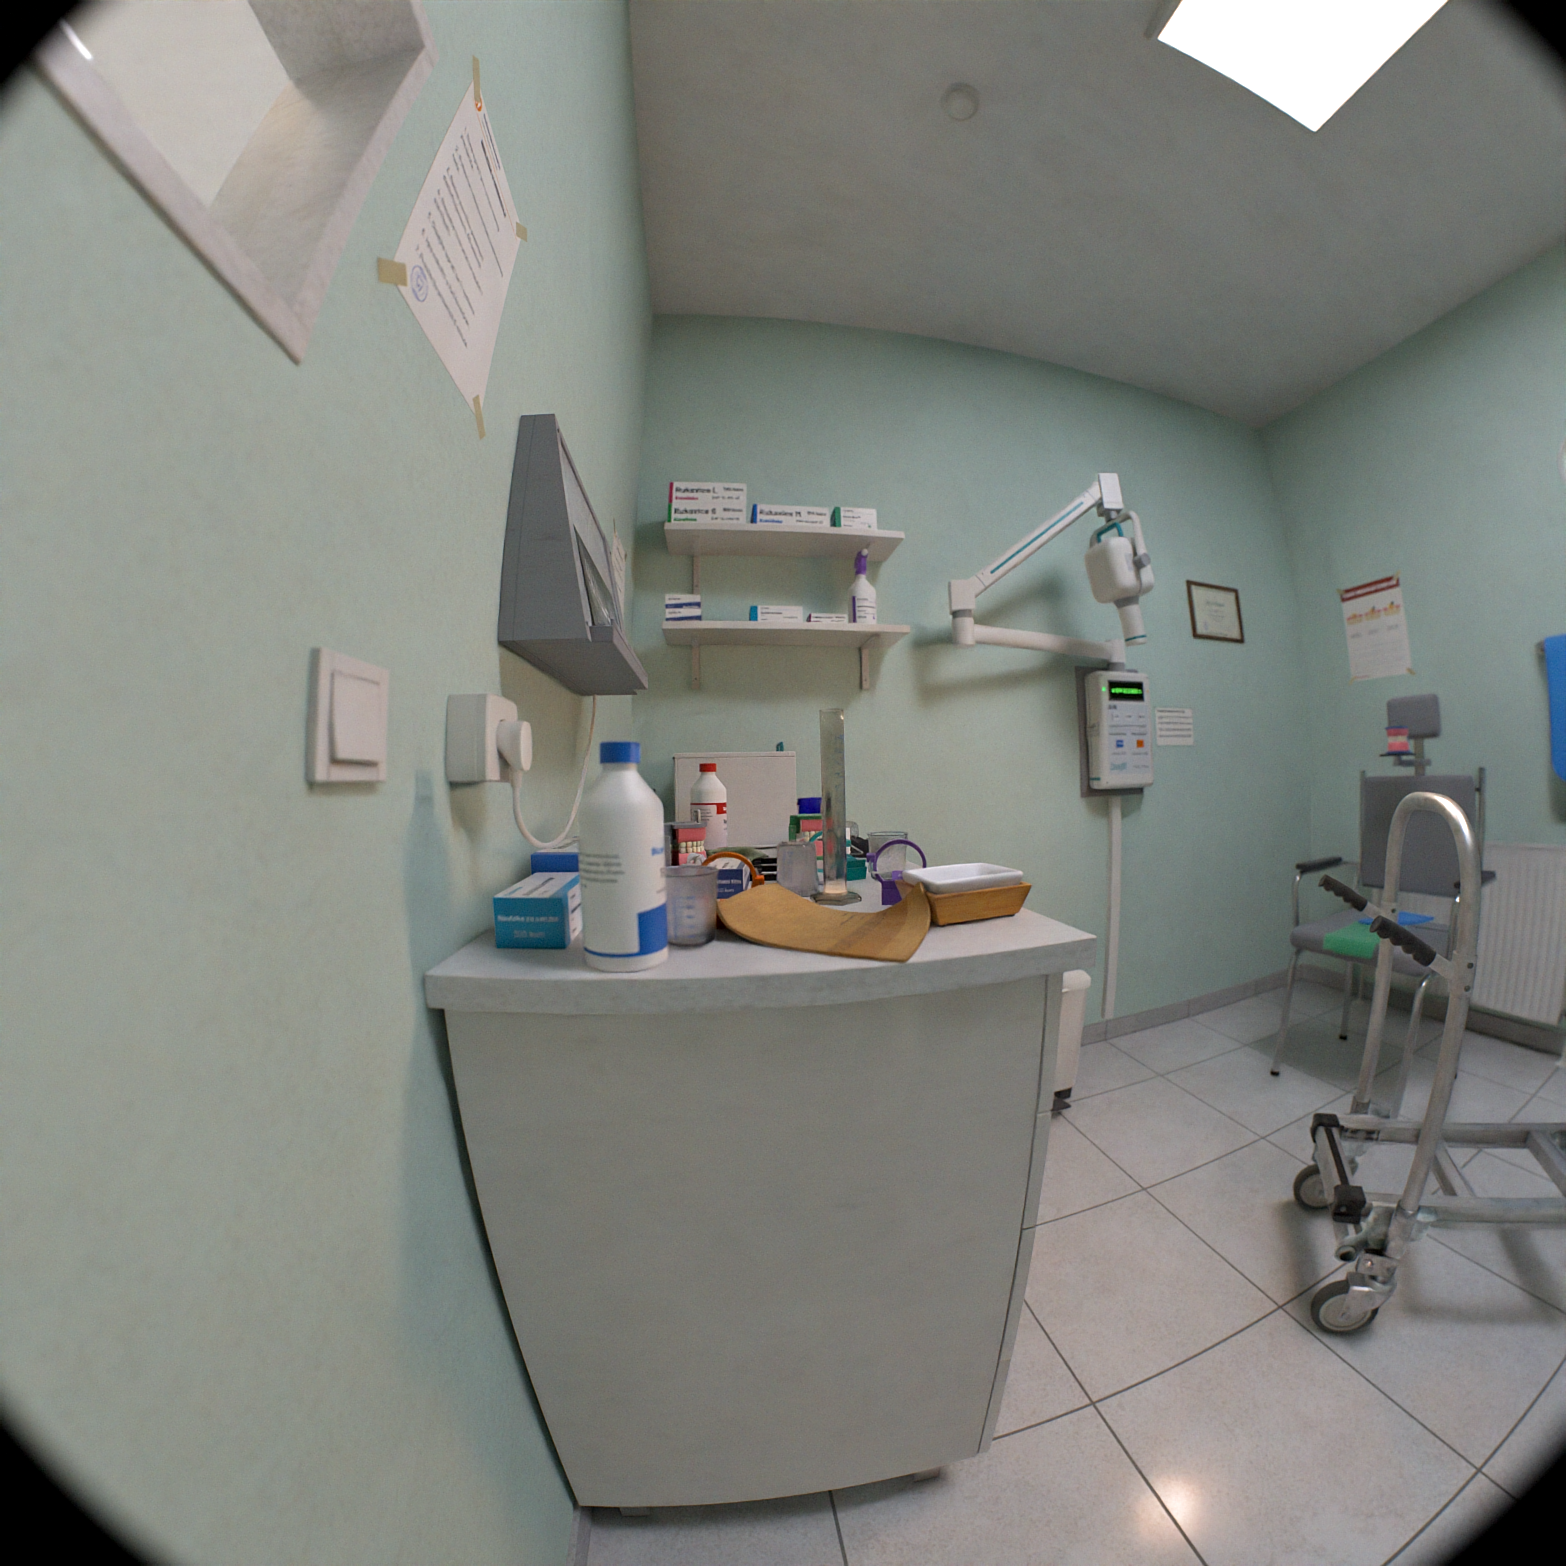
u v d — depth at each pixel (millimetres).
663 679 1725
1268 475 2180
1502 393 1021
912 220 1365
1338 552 1887
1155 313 1617
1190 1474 383
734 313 1798
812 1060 450
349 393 278
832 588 1814
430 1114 372
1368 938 1185
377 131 213
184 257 128
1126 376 2017
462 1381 293
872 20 743
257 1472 98
